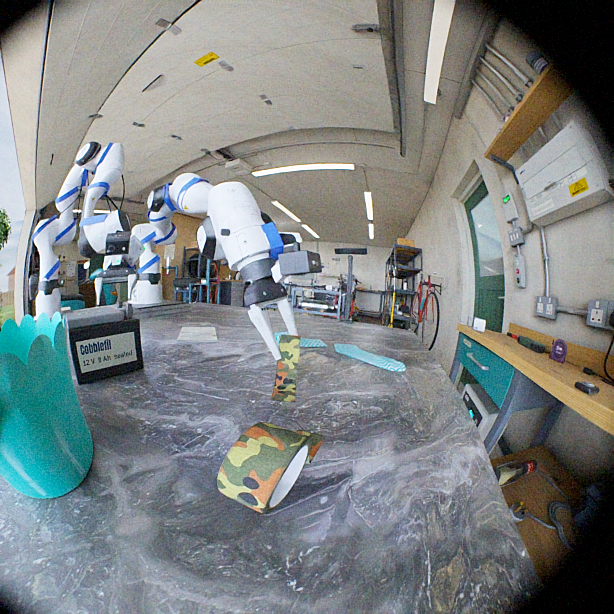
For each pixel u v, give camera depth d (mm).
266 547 61
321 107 821
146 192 2832
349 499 104
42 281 350
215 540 63
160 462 136
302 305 2941
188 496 105
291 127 1221
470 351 467
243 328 718
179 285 4070
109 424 161
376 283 6748
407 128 724
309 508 101
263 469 91
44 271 350
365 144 1270
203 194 483
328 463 156
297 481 136
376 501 91
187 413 229
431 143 717
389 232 4575
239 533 74
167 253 4441
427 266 2555
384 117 664
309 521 86
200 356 430
